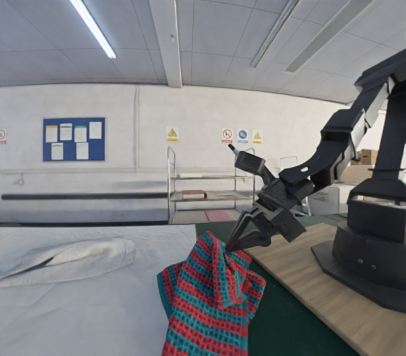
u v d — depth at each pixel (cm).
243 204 257.2
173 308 16.8
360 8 103.5
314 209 240.0
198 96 240.2
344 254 23.6
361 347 12.2
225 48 160.9
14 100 200.6
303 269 25.0
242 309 17.8
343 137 18.9
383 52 144.6
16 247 31.4
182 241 38.5
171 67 185.8
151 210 236.8
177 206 242.1
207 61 182.6
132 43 149.9
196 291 19.3
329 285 20.7
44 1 96.8
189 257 22.2
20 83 196.0
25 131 205.4
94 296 19.9
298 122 266.4
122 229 46.0
